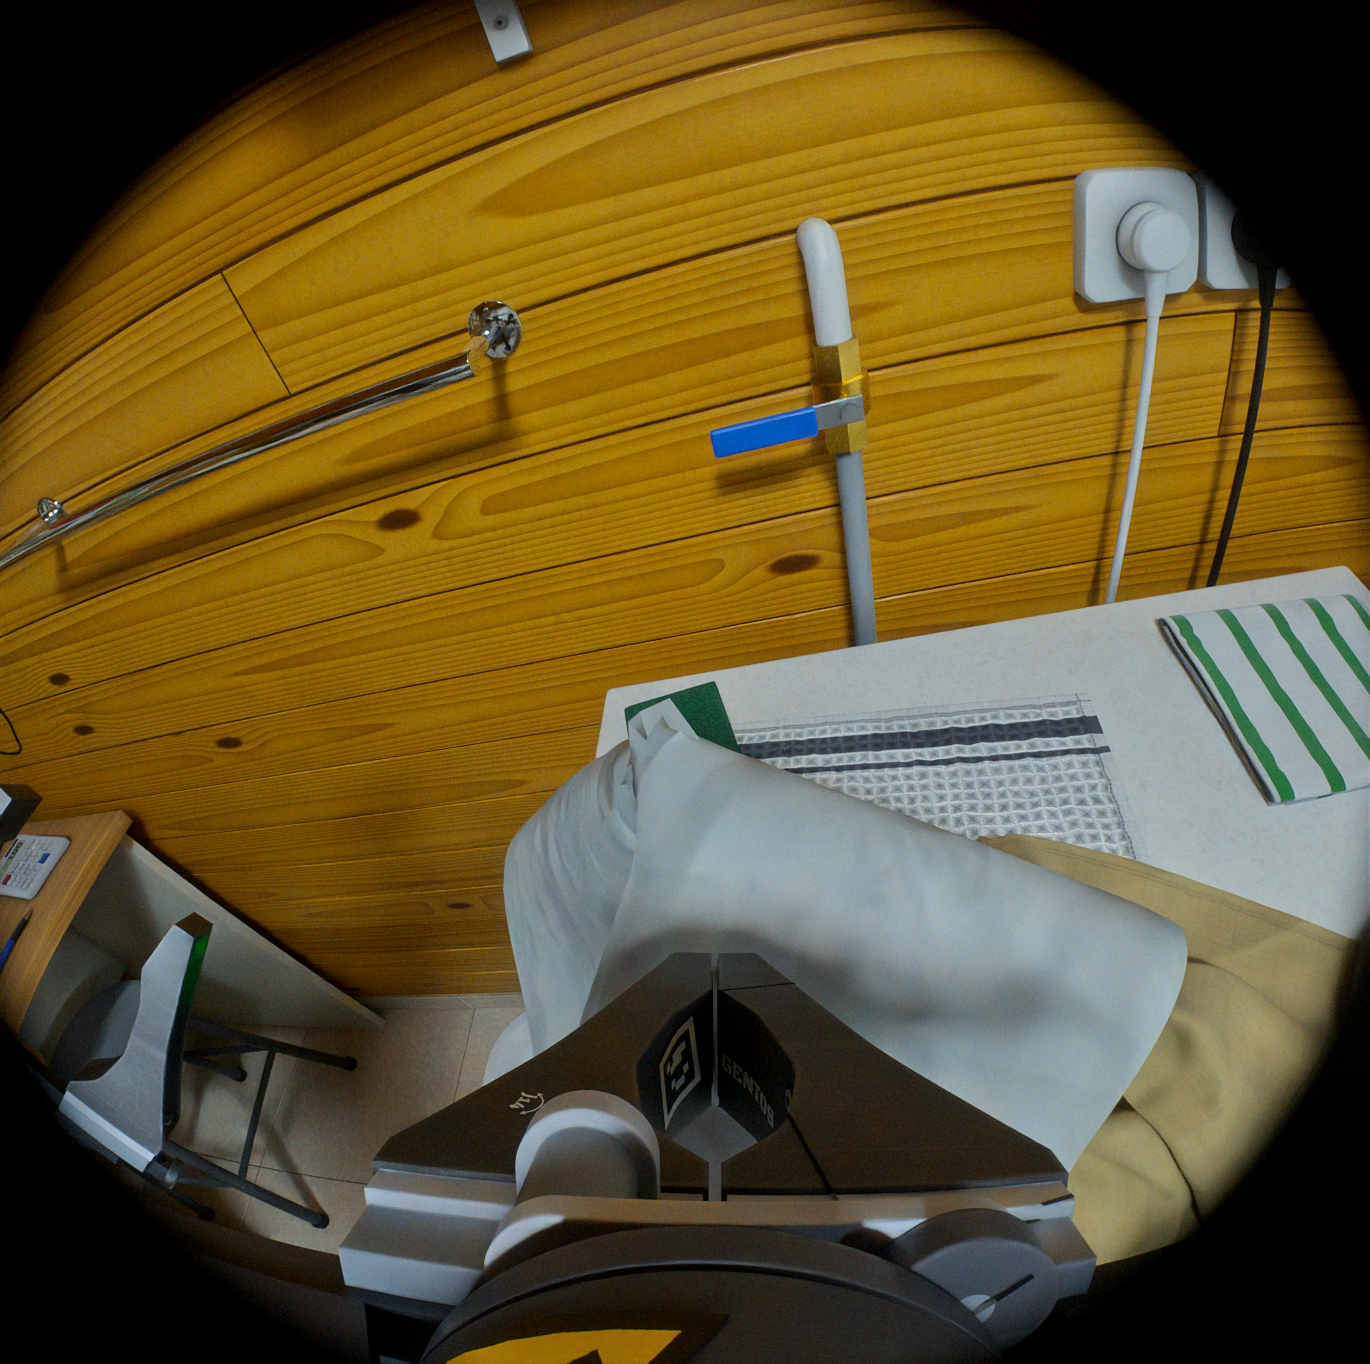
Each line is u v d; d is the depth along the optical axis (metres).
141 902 0.973
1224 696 0.362
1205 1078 0.212
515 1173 0.073
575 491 0.496
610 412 0.453
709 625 0.580
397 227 0.372
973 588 0.539
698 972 0.137
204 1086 1.294
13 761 0.802
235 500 0.511
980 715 0.416
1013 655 0.448
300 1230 1.029
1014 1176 0.069
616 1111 0.069
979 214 0.352
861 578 0.490
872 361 0.419
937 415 0.440
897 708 0.443
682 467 0.479
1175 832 0.325
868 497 0.490
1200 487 0.458
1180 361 0.396
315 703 0.679
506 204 0.363
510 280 0.394
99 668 0.658
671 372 0.432
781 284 0.389
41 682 0.680
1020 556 0.514
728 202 0.359
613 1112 0.068
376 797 0.792
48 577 0.571
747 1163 0.075
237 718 0.703
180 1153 0.850
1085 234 0.340
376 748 0.725
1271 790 0.313
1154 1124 0.211
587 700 0.655
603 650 0.610
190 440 0.476
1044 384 0.419
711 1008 0.130
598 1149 0.064
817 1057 0.100
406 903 0.984
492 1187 0.071
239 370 0.435
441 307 0.406
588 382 0.439
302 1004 1.241
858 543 0.470
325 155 0.341
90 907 1.018
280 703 0.681
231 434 0.470
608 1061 0.100
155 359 0.427
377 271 0.390
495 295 0.401
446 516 0.516
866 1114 0.084
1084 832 0.340
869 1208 0.052
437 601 0.576
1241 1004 0.238
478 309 0.404
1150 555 0.504
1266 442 0.426
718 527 0.512
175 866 0.965
